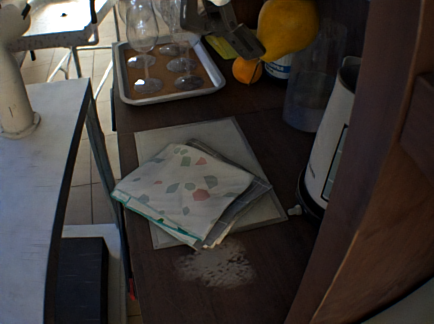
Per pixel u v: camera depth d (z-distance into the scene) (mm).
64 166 768
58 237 653
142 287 460
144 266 489
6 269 532
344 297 247
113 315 1114
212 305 436
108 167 1260
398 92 138
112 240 1399
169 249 514
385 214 184
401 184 171
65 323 967
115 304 1154
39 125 895
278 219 555
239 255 503
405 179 169
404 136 142
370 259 215
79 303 1047
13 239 594
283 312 421
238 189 584
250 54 371
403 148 143
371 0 143
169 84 885
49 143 834
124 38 3415
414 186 177
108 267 1290
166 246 519
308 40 369
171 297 447
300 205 549
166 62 980
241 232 537
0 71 757
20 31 789
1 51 733
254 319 415
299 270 475
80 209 1722
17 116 836
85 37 1609
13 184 717
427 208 202
